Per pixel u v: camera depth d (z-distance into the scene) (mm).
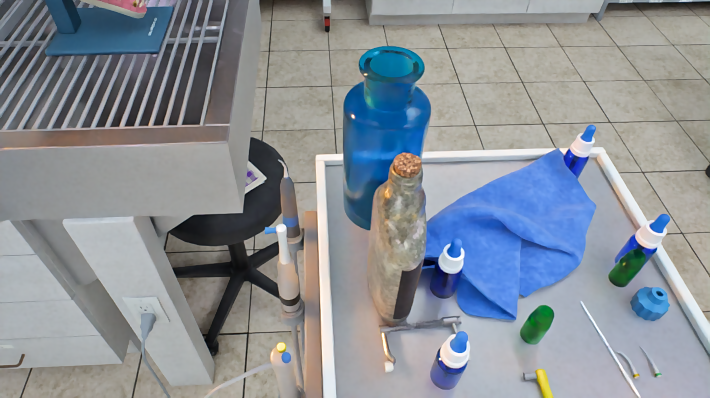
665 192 1918
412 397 459
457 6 2586
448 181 645
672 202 1883
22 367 1304
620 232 594
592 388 467
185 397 1365
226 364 1430
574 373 477
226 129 740
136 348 1425
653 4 2946
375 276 480
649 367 482
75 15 897
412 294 465
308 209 1829
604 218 608
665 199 1893
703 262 1700
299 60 2479
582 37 2678
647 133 2152
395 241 410
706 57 2567
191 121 972
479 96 2306
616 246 579
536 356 487
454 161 668
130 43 878
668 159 2043
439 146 2071
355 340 496
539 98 2305
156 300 1016
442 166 663
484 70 2449
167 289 1005
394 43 2600
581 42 2644
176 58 1118
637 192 1915
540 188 626
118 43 877
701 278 1656
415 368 477
